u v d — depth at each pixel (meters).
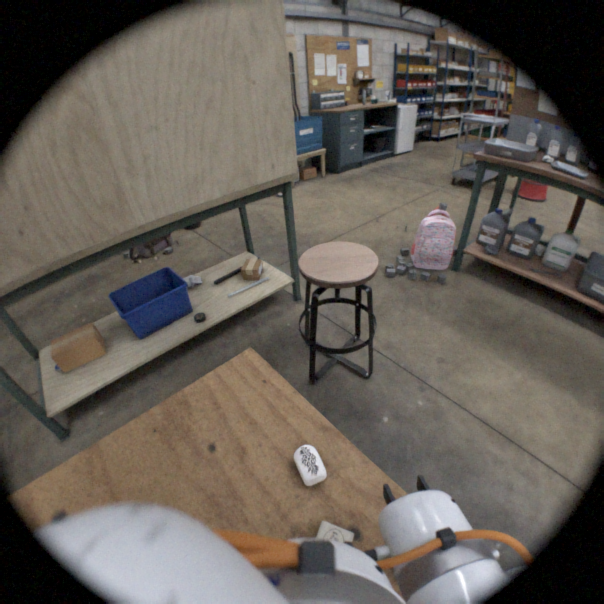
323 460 0.527
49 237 1.007
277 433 0.575
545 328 1.764
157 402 1.610
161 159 1.141
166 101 1.041
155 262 2.863
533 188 3.293
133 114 0.993
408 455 1.280
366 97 4.806
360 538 0.426
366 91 4.595
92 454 0.561
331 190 4.003
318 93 4.080
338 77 4.319
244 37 1.080
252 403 0.631
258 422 0.596
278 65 1.234
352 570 0.089
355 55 4.289
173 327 1.777
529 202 3.339
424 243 2.204
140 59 0.904
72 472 0.532
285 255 2.733
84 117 0.895
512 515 1.029
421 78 5.511
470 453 1.250
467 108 6.740
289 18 3.401
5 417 1.571
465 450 1.263
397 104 4.608
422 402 1.474
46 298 2.577
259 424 0.592
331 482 0.496
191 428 0.597
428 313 1.971
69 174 0.955
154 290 1.913
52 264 1.054
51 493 0.497
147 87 0.974
